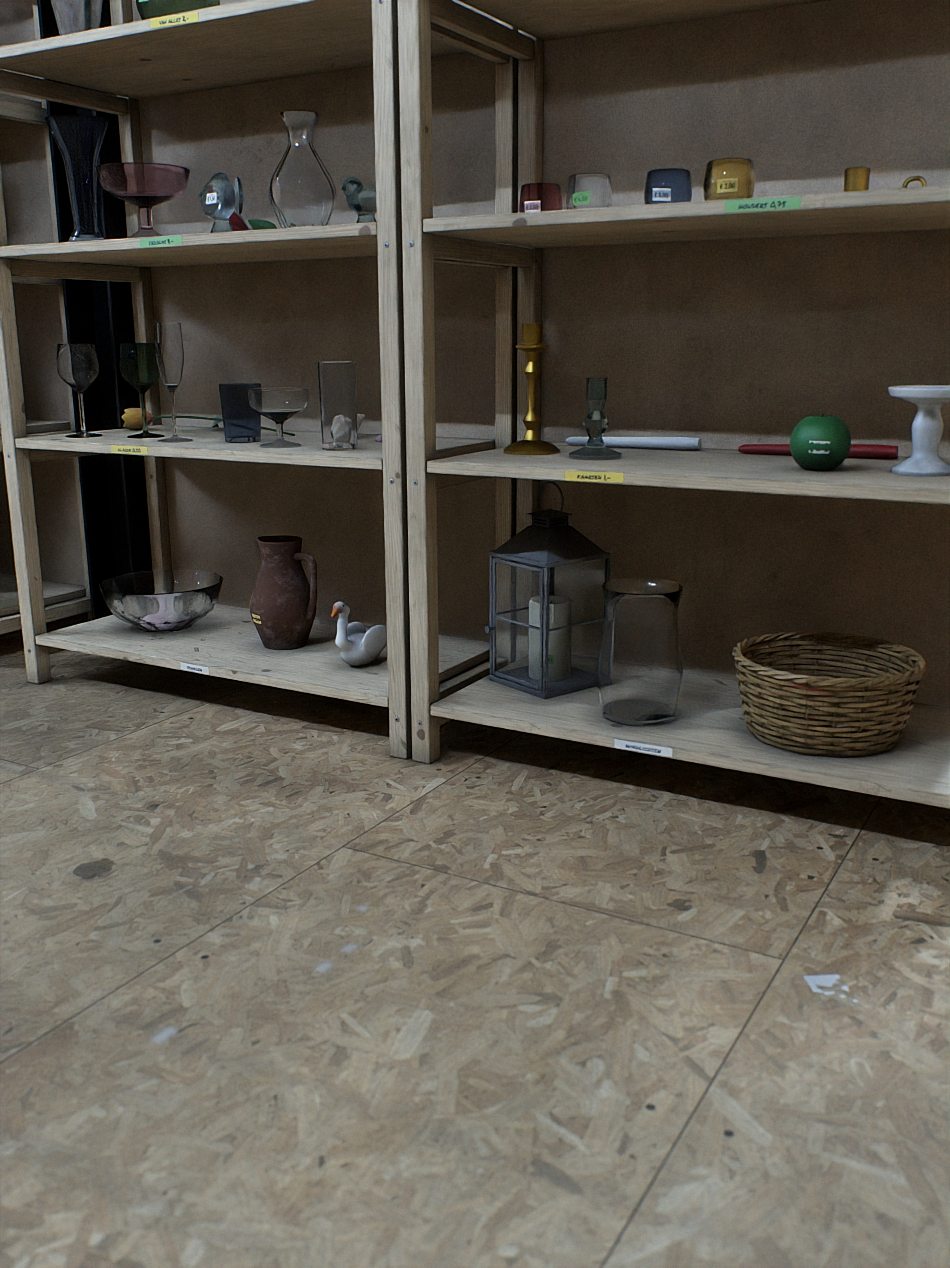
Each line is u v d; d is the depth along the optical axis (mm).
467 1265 844
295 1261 849
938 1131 983
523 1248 860
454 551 2175
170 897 1404
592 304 1933
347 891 1416
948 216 1460
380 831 1588
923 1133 981
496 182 1943
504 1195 913
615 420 1958
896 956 1260
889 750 1599
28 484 2195
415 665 1805
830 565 1831
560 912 1361
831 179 1707
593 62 1844
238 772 1807
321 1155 959
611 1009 1164
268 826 1606
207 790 1736
